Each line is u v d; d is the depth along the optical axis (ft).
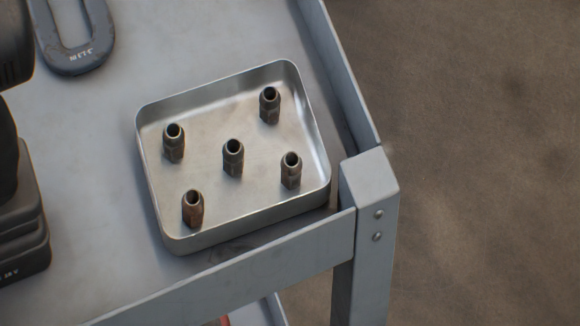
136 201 4.511
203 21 4.844
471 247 7.357
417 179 7.534
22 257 4.280
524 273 7.298
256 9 4.875
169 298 4.168
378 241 4.462
